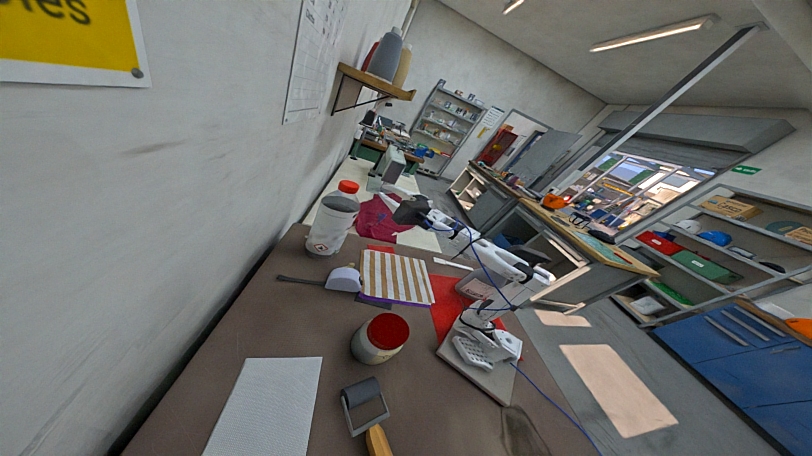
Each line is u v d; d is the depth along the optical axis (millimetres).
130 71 105
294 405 280
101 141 107
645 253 2987
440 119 4346
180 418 240
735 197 2486
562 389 1403
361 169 1537
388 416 295
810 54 1603
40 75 79
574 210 9367
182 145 155
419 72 3785
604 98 4159
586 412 1324
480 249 346
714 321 2019
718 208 2330
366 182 1355
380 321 345
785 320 1788
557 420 390
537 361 490
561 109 4365
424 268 631
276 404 275
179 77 132
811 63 1644
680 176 8284
